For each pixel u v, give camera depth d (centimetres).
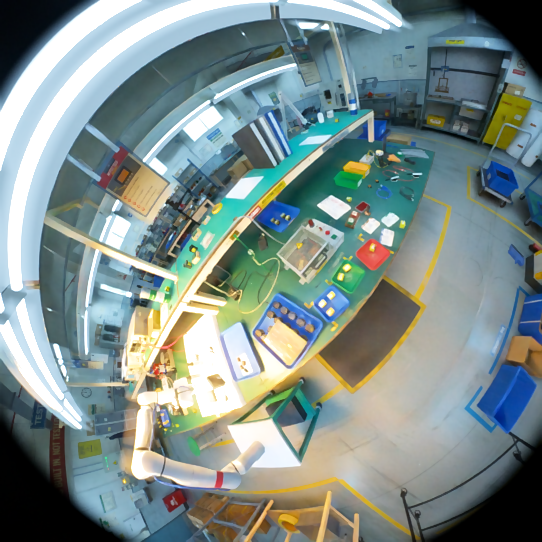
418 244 96.6
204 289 110.4
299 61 30.7
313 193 94.4
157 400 30.4
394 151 72.1
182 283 67.3
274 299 71.1
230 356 69.8
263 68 42.1
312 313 60.6
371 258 56.5
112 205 44.4
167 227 396.3
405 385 56.4
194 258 64.9
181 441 98.0
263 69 42.6
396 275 100.5
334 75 165.7
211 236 69.0
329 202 83.0
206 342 79.9
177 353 96.1
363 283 54.5
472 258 55.9
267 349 59.8
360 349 91.3
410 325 76.9
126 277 222.8
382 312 95.1
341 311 52.6
